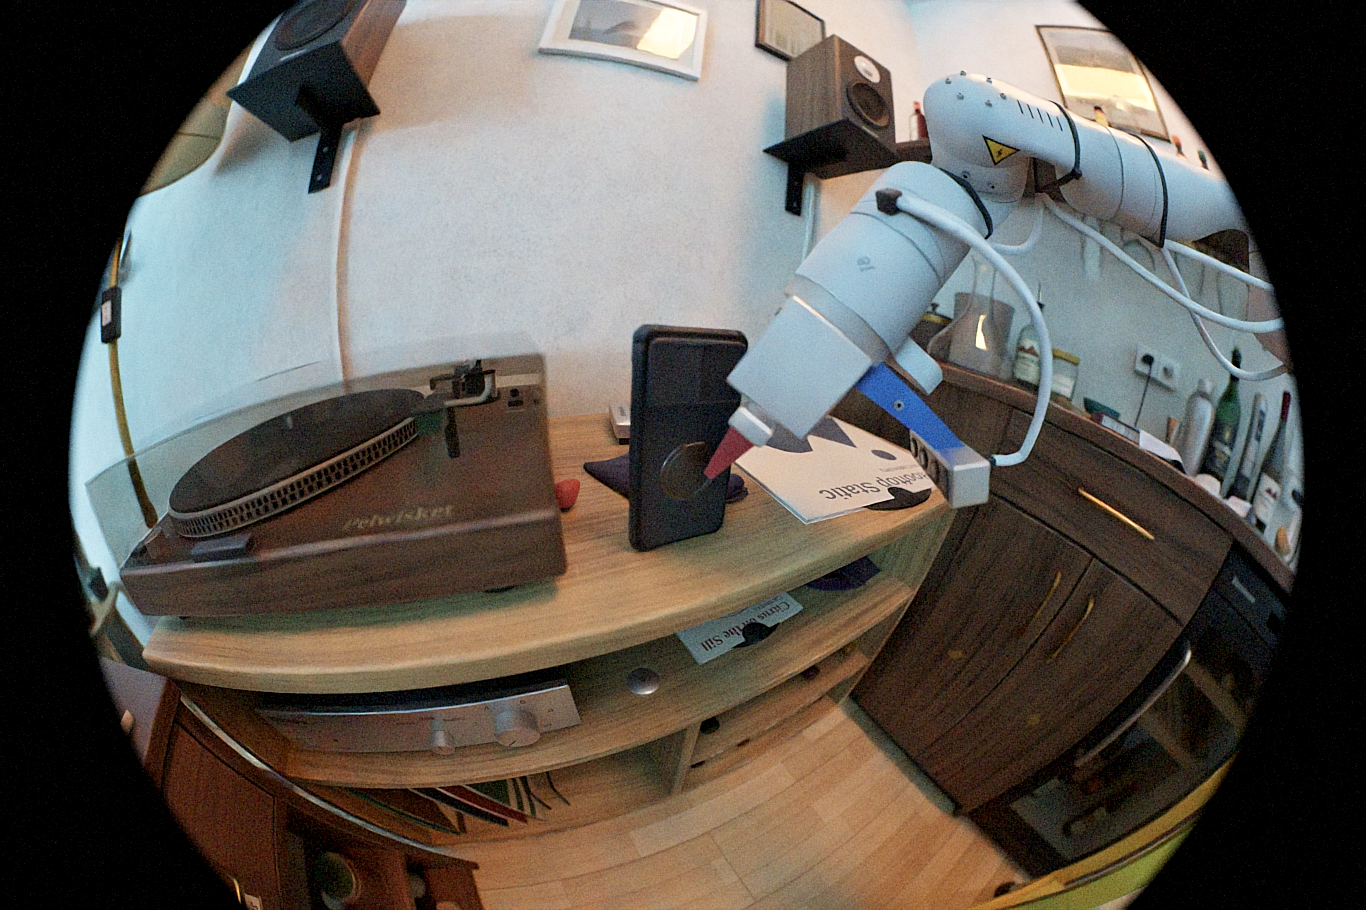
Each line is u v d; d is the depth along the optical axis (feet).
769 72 1.190
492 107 0.841
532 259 1.353
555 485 0.908
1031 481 1.182
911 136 1.533
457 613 0.554
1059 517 1.043
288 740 0.444
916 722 1.790
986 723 1.289
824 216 1.894
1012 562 1.290
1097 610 0.798
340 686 0.359
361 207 0.796
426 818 0.873
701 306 1.854
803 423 0.573
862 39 1.083
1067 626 0.947
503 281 1.339
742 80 1.189
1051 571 1.074
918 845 1.190
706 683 1.200
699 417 0.706
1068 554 0.990
